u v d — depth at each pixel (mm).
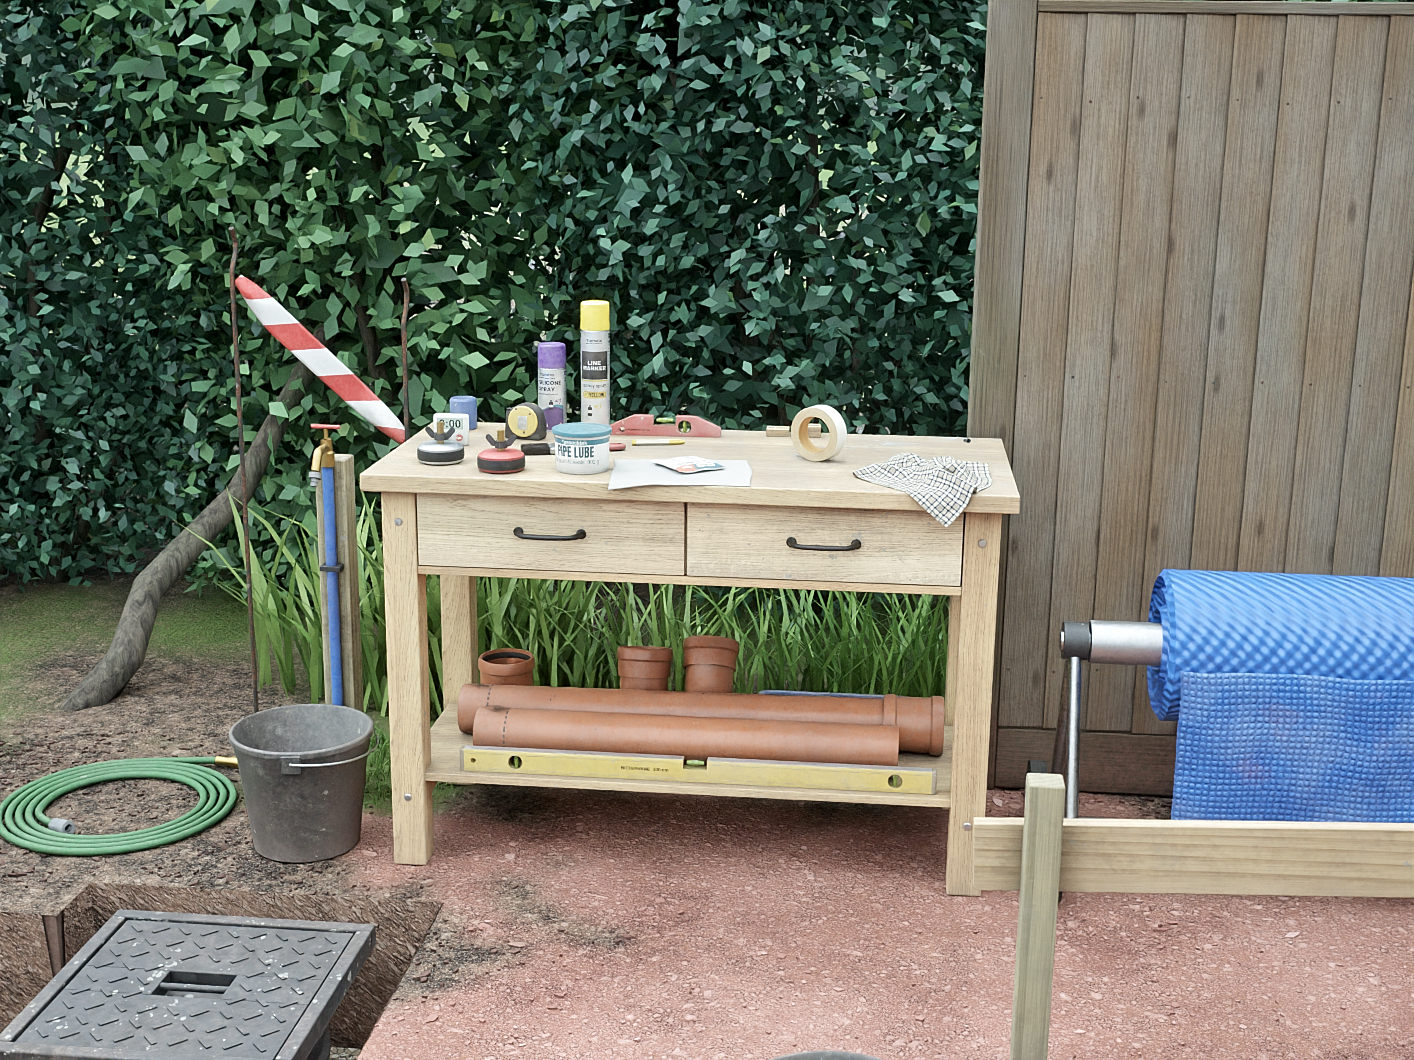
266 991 3164
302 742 3869
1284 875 2361
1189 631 3445
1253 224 3752
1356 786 3459
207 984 3238
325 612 3934
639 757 3601
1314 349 3801
